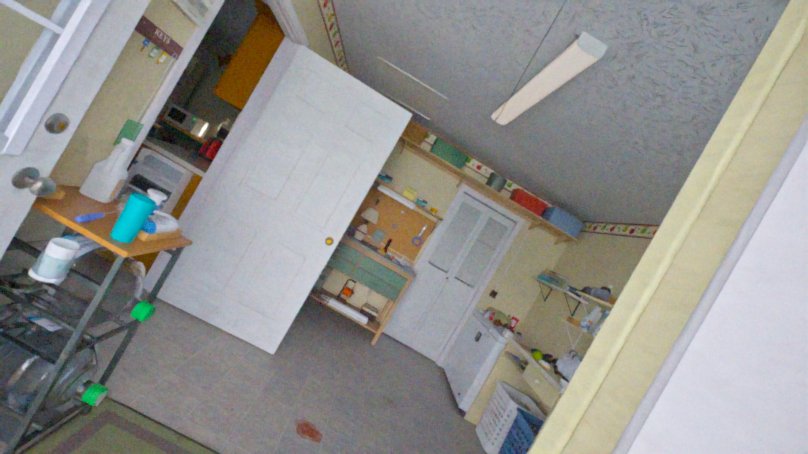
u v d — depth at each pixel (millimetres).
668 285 162
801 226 62
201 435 1620
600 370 172
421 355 4370
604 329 183
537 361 2816
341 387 2662
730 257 79
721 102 1524
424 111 3744
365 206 4278
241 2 3673
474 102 2876
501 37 1918
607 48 1587
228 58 5671
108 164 1292
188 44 1493
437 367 4274
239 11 3994
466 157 4048
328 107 2488
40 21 752
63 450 1252
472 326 4115
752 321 61
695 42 1328
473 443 2966
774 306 59
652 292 170
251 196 2465
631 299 177
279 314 2540
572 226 4118
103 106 1291
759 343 58
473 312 4303
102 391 1259
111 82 1269
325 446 1986
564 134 2556
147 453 1403
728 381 59
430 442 2618
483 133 3422
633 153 2291
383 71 3309
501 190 4365
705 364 64
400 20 2315
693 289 149
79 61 863
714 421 58
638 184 2660
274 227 2496
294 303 2547
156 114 1537
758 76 179
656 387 79
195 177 2571
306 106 2475
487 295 4386
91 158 1364
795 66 162
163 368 1875
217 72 5856
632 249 3313
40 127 862
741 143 167
